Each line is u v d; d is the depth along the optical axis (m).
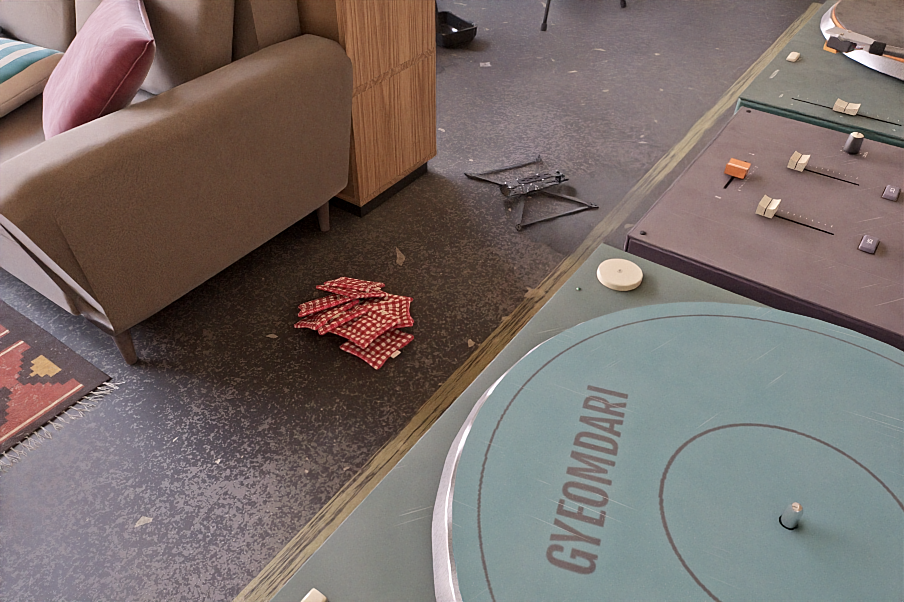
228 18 1.727
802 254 0.499
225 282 1.991
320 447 1.558
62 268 1.437
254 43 1.807
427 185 2.383
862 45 0.751
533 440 0.351
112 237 1.483
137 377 1.715
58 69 1.675
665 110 2.813
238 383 1.701
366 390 1.685
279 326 1.854
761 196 0.556
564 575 0.297
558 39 3.382
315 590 0.309
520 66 3.138
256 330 1.842
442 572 0.307
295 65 1.739
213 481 1.491
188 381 1.706
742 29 3.487
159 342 1.808
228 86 1.625
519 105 2.844
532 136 2.646
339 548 0.327
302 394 1.675
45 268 1.553
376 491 0.351
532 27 3.502
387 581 0.315
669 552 0.305
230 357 1.768
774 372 0.386
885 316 0.450
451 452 0.358
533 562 0.302
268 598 1.299
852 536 0.311
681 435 0.353
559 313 0.451
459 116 2.769
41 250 1.389
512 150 2.566
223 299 1.935
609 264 0.482
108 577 1.329
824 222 0.529
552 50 3.279
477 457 0.343
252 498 1.460
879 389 0.377
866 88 0.707
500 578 0.296
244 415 1.626
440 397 1.669
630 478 0.334
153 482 1.489
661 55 3.236
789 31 3.468
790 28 3.499
